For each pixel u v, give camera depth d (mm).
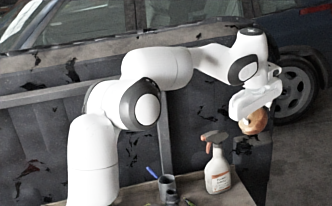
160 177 1613
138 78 935
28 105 1411
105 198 898
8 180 1587
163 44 1397
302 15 3299
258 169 1764
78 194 894
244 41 1169
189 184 1688
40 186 1640
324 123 3653
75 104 1449
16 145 1494
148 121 889
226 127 1667
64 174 1630
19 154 1521
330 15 3355
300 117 3686
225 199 1580
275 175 3071
